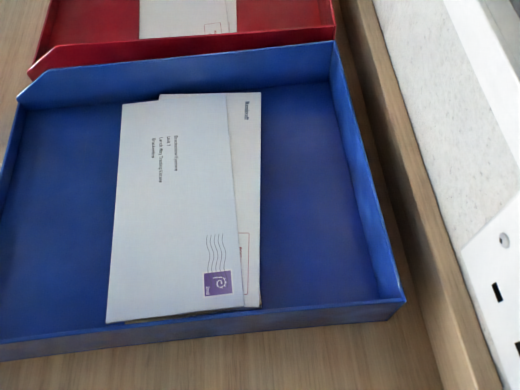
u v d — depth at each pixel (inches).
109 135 18.32
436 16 12.53
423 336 13.68
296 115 18.24
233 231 14.96
